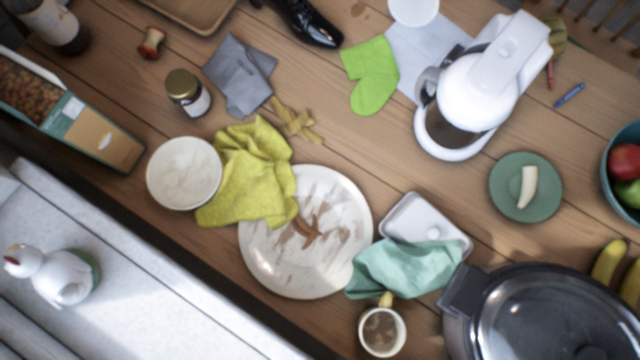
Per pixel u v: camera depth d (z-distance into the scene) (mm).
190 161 913
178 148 894
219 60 961
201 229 892
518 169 904
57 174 1059
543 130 934
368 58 971
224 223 890
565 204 897
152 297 697
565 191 903
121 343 682
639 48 1274
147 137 939
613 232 883
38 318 691
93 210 732
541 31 723
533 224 888
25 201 735
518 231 885
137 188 913
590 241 879
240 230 869
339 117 945
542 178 898
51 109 652
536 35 719
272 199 861
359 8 1007
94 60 982
